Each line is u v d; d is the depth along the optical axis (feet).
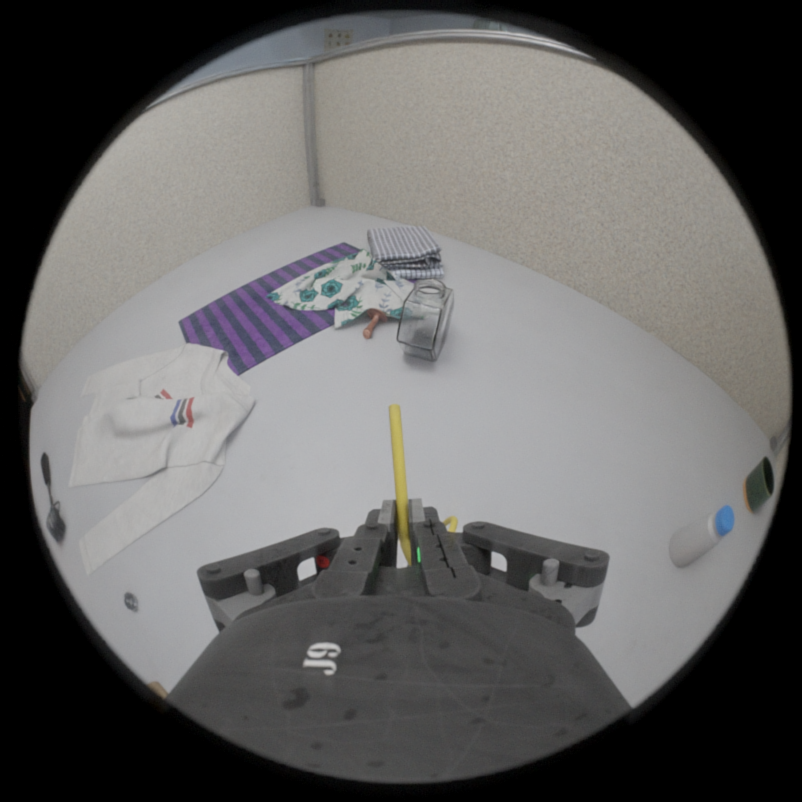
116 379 1.572
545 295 2.171
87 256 1.599
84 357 1.756
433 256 2.066
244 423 1.406
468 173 2.210
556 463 1.299
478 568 0.357
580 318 2.012
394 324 1.874
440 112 1.913
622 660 0.686
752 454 1.222
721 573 0.783
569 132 1.445
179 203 2.212
